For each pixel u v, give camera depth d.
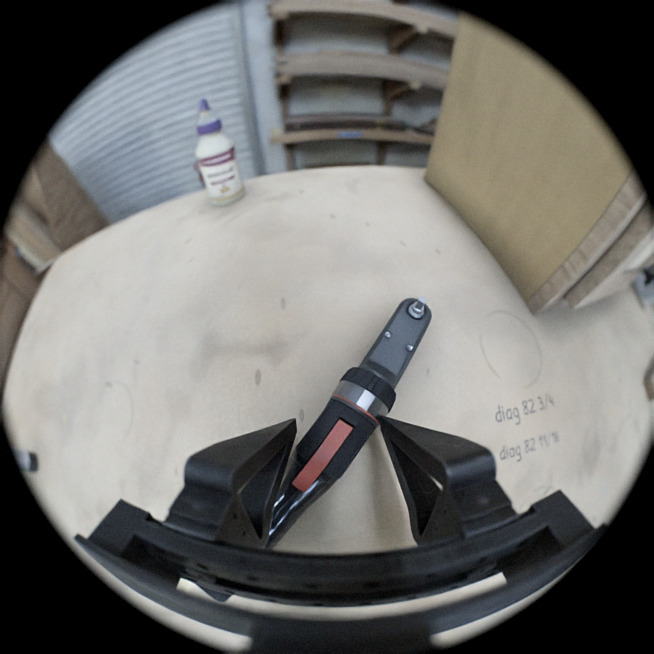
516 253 0.208
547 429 0.140
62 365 0.161
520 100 0.112
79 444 0.123
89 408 0.143
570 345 0.182
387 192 0.309
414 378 0.170
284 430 0.111
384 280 0.219
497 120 0.155
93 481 0.108
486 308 0.205
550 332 0.191
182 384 0.164
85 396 0.148
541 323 0.197
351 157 1.628
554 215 0.142
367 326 0.193
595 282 0.126
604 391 0.149
